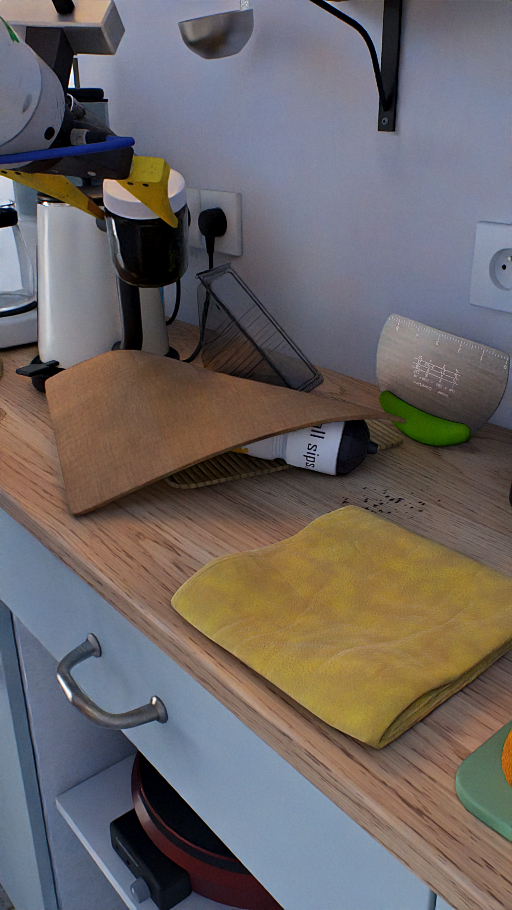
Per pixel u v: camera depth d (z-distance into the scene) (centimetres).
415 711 41.2
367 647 44.8
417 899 38.0
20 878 110.2
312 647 45.3
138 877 83.9
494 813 35.6
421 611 48.9
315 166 92.5
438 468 71.8
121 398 69.1
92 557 57.8
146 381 69.6
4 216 105.4
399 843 36.2
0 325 105.3
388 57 79.9
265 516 63.5
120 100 120.7
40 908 105.1
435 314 84.5
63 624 67.8
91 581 57.3
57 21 52.7
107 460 65.6
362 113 85.1
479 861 34.3
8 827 107.5
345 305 94.7
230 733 48.8
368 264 90.1
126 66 117.1
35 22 53.1
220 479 69.0
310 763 40.4
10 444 77.5
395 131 82.3
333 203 91.8
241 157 102.3
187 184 113.0
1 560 77.1
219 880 80.2
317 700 41.5
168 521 62.8
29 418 84.1
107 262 85.4
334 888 43.9
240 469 70.7
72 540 60.1
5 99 45.6
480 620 47.3
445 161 78.5
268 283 104.7
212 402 67.3
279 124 95.3
